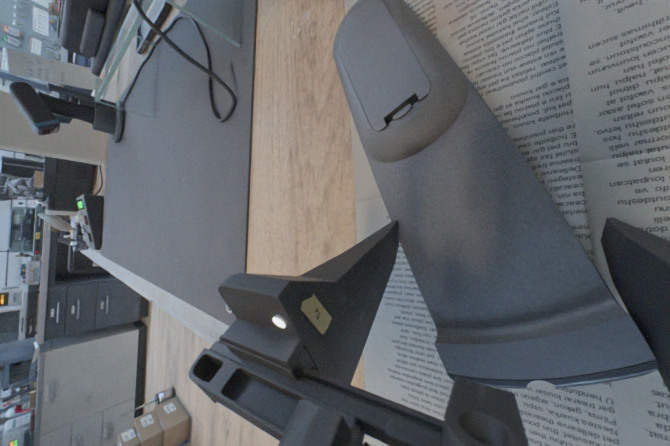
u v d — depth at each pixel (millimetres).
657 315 65
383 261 111
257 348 73
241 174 253
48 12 2452
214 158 293
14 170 1892
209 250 292
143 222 475
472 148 104
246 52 256
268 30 237
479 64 120
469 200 103
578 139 97
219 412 1862
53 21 2426
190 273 324
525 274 91
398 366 140
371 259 102
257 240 235
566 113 99
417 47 114
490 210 99
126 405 2874
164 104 422
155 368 2821
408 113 117
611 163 91
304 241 194
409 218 120
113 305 2759
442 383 125
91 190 929
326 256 179
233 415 1736
